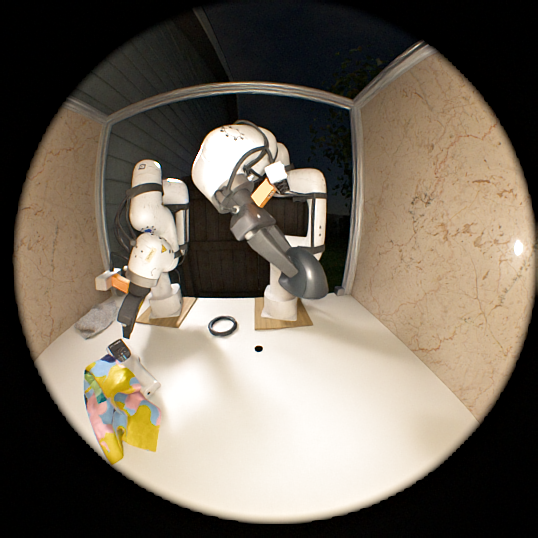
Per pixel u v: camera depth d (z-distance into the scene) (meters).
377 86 0.272
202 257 1.707
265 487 0.071
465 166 0.142
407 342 0.325
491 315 0.103
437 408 0.121
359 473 0.072
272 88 0.381
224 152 0.167
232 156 0.176
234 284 1.845
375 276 0.505
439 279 0.250
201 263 1.726
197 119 1.484
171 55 0.474
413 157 0.281
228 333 0.419
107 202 0.538
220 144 0.158
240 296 1.856
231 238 1.687
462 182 0.162
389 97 0.270
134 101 0.456
